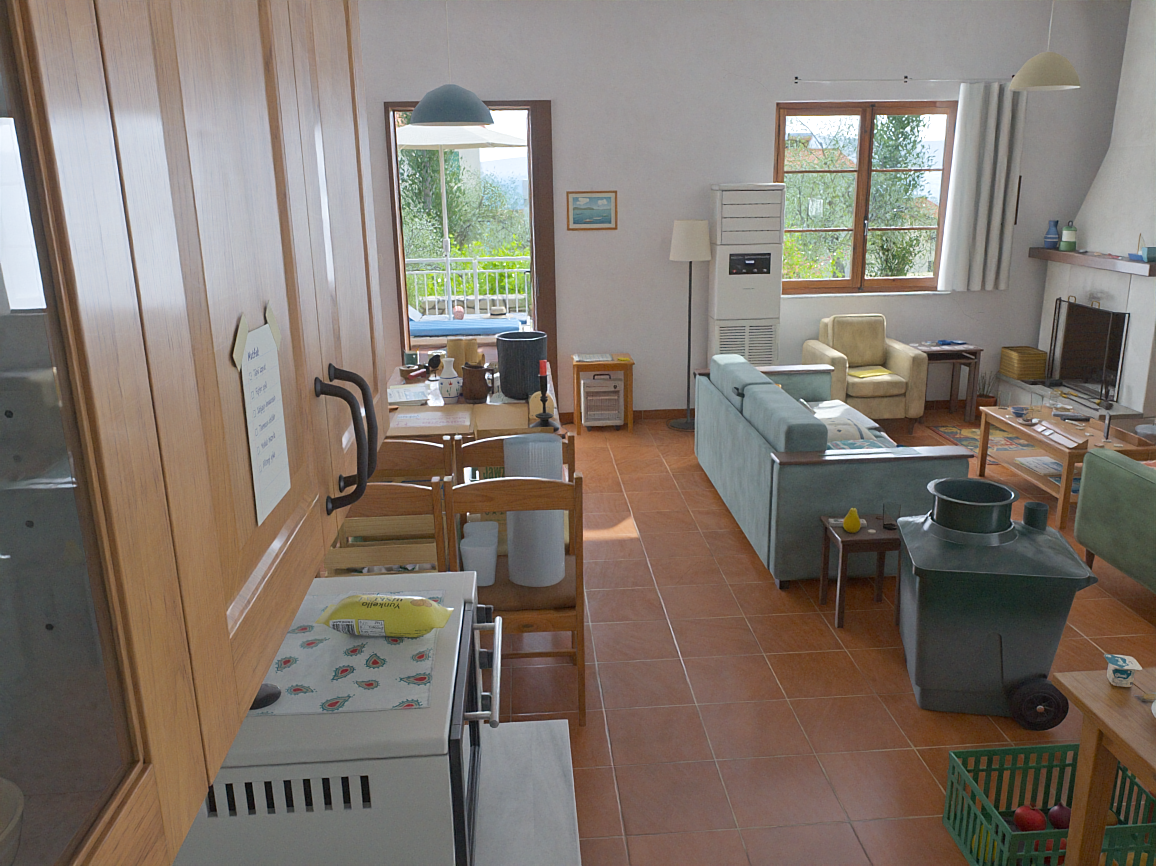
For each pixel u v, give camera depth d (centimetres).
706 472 568.9
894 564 421.6
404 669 123.8
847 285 709.7
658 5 640.7
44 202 42.8
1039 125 682.4
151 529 52.3
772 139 670.6
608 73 650.1
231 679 65.2
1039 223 702.1
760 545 442.5
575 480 292.5
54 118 42.9
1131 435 486.0
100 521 47.1
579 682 318.0
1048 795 271.4
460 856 113.7
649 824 272.6
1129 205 622.8
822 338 694.5
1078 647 369.1
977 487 335.2
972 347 689.5
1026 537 321.5
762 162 674.5
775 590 423.1
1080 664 356.5
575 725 322.0
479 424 415.5
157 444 53.6
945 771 294.5
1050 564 305.9
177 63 59.3
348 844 111.5
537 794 145.6
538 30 639.2
